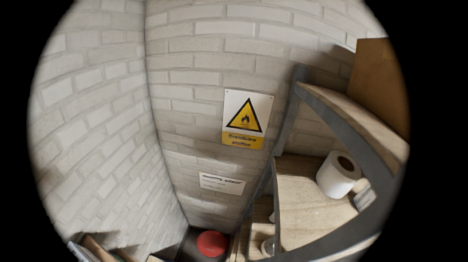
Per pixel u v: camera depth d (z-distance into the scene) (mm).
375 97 158
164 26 377
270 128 496
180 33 382
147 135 582
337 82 334
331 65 314
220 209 951
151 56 450
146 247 544
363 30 189
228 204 874
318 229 224
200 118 546
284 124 426
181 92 506
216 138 585
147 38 407
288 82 394
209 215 1079
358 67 211
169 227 880
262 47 356
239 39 361
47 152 131
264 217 579
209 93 482
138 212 521
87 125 268
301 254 125
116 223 359
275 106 447
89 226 223
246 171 646
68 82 177
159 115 591
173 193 940
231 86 450
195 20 352
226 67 419
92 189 277
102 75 288
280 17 288
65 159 189
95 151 303
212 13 327
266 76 405
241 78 428
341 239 71
